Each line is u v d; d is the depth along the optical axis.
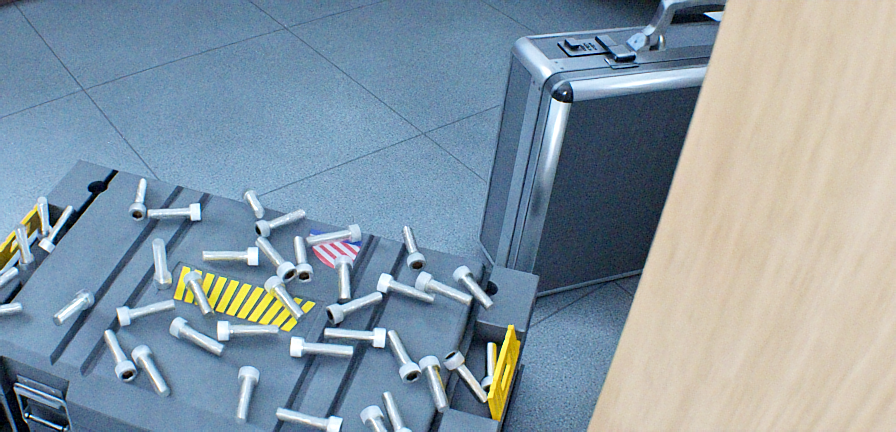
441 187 1.384
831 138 0.374
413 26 1.762
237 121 1.463
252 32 1.689
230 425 0.798
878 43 0.341
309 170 1.384
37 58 1.559
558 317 1.197
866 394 0.403
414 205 1.345
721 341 0.463
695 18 1.935
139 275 0.924
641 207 1.177
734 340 0.456
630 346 0.517
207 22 1.705
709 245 0.448
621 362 0.527
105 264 0.930
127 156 1.366
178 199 1.023
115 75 1.536
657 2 1.973
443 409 0.825
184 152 1.387
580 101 1.022
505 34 1.775
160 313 0.877
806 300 0.414
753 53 0.389
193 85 1.533
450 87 1.604
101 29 1.655
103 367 0.825
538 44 1.079
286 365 0.855
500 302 0.955
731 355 0.461
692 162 0.438
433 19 1.793
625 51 1.070
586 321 1.196
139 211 0.979
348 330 0.879
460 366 0.865
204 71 1.570
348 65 1.627
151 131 1.421
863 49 0.347
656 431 0.525
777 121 0.393
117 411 0.811
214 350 0.844
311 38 1.690
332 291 0.938
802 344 0.424
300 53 1.645
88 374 0.822
